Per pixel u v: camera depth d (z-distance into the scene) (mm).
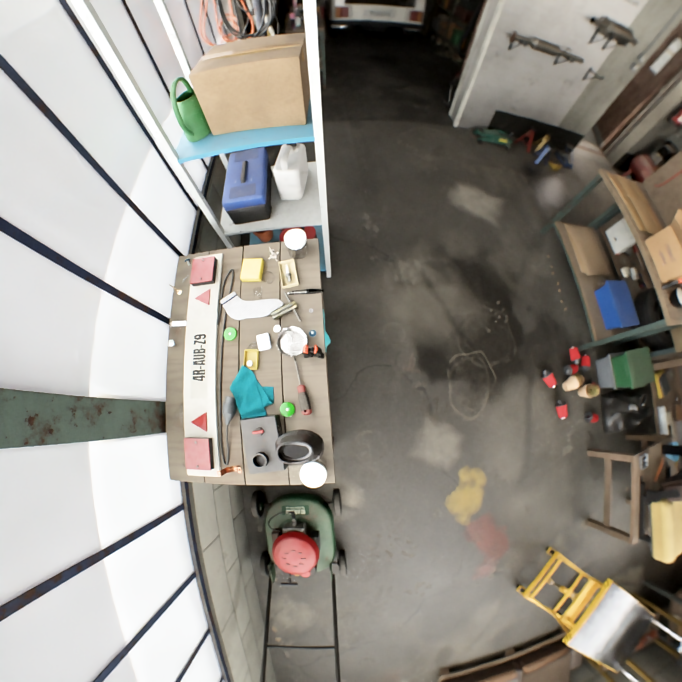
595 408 1608
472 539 1411
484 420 1611
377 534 1439
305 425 848
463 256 1900
